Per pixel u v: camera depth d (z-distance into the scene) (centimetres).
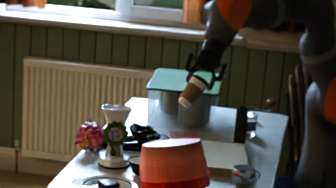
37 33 521.3
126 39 510.7
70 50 520.1
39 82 520.8
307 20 328.5
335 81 340.7
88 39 515.7
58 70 516.3
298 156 446.1
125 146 356.2
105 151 354.1
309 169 357.2
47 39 521.1
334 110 344.4
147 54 510.8
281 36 491.4
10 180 534.9
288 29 483.4
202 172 304.1
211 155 346.4
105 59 517.2
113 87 512.3
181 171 299.4
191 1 489.1
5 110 541.1
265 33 492.9
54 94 521.0
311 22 328.0
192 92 298.9
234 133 371.3
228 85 506.2
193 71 305.5
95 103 517.7
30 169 548.0
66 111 523.0
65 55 521.7
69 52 520.6
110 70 508.8
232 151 353.1
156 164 300.8
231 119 411.1
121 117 330.0
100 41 514.4
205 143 361.2
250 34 494.9
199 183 302.1
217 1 306.2
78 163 338.1
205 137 381.0
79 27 515.2
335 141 354.5
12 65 531.0
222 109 427.2
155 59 510.7
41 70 518.6
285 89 499.6
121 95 512.2
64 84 517.7
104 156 336.5
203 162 304.9
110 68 508.6
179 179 299.7
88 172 329.1
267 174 339.5
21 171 549.8
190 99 299.1
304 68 437.0
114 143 330.5
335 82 340.7
